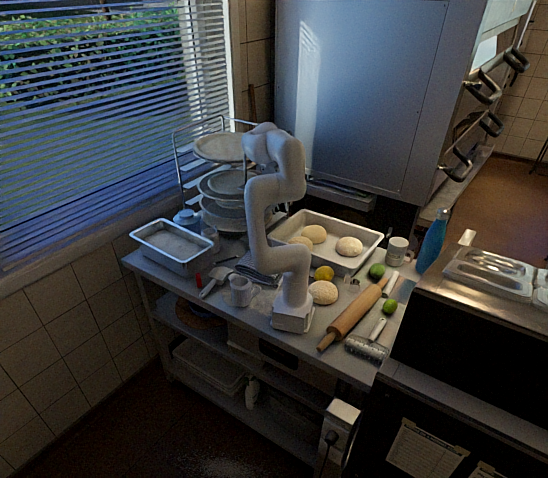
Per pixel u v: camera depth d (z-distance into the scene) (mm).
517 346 703
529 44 3955
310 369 1226
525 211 3696
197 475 1770
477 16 1391
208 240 1451
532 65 4033
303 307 1210
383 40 1604
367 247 1600
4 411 1532
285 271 1103
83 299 1629
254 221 1021
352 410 1113
